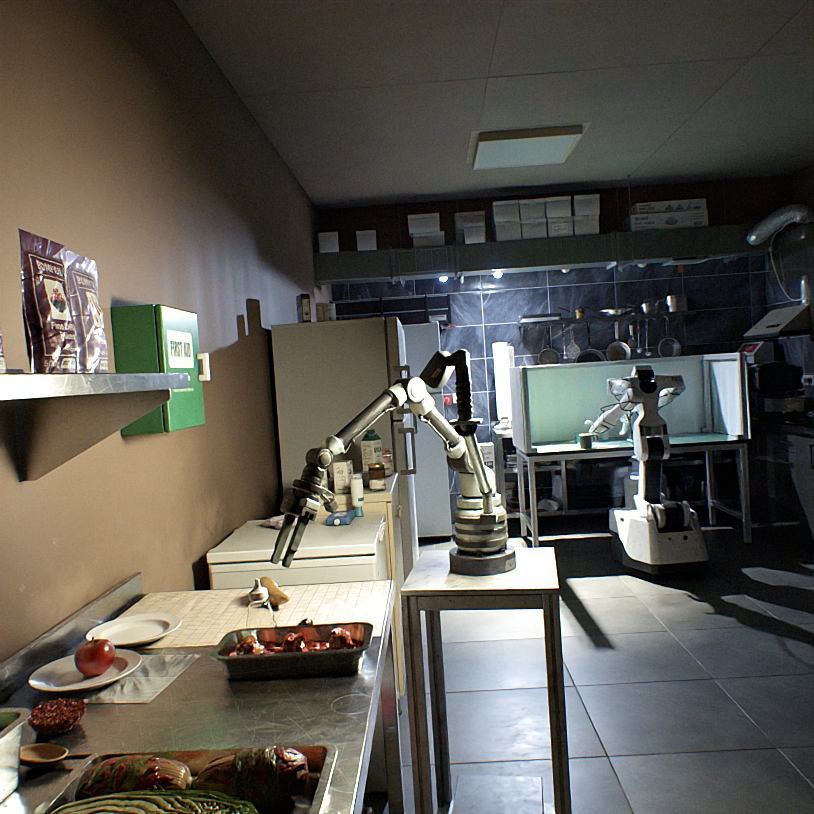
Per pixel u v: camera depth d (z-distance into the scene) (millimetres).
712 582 4619
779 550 5251
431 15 2978
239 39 3075
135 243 2222
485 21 3060
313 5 2836
